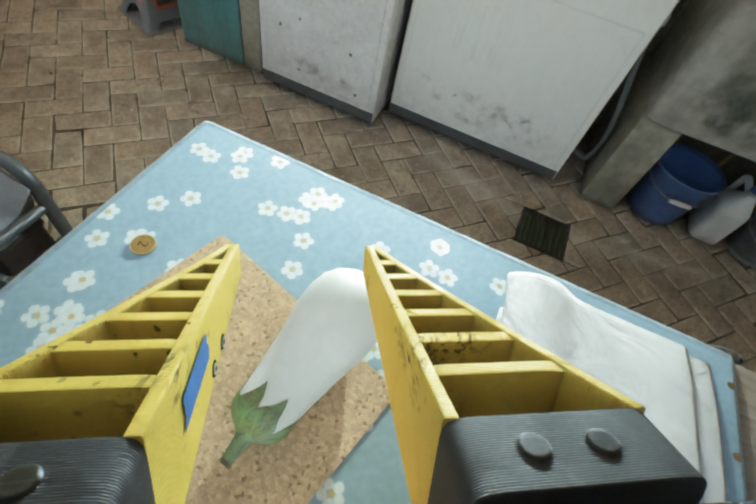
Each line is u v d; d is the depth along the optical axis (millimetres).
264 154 527
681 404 403
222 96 1901
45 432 65
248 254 441
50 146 1590
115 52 1961
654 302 1608
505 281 472
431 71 1744
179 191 474
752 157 1437
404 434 83
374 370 389
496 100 1717
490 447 57
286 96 1970
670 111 1440
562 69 1531
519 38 1517
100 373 75
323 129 1878
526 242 1679
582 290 483
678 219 1908
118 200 454
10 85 1737
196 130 533
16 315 369
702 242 1841
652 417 390
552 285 434
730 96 1337
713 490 367
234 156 517
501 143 1849
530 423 61
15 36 1916
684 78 1360
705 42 1287
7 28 1940
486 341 85
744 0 1178
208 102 1865
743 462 397
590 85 1530
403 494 337
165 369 68
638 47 1389
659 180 1717
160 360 76
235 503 314
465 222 1692
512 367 75
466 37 1590
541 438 58
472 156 1930
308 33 1710
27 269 396
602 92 1531
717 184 1728
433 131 1989
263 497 319
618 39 1395
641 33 1357
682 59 1401
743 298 1692
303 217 480
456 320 95
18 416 64
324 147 1814
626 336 438
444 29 1602
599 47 1434
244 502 315
